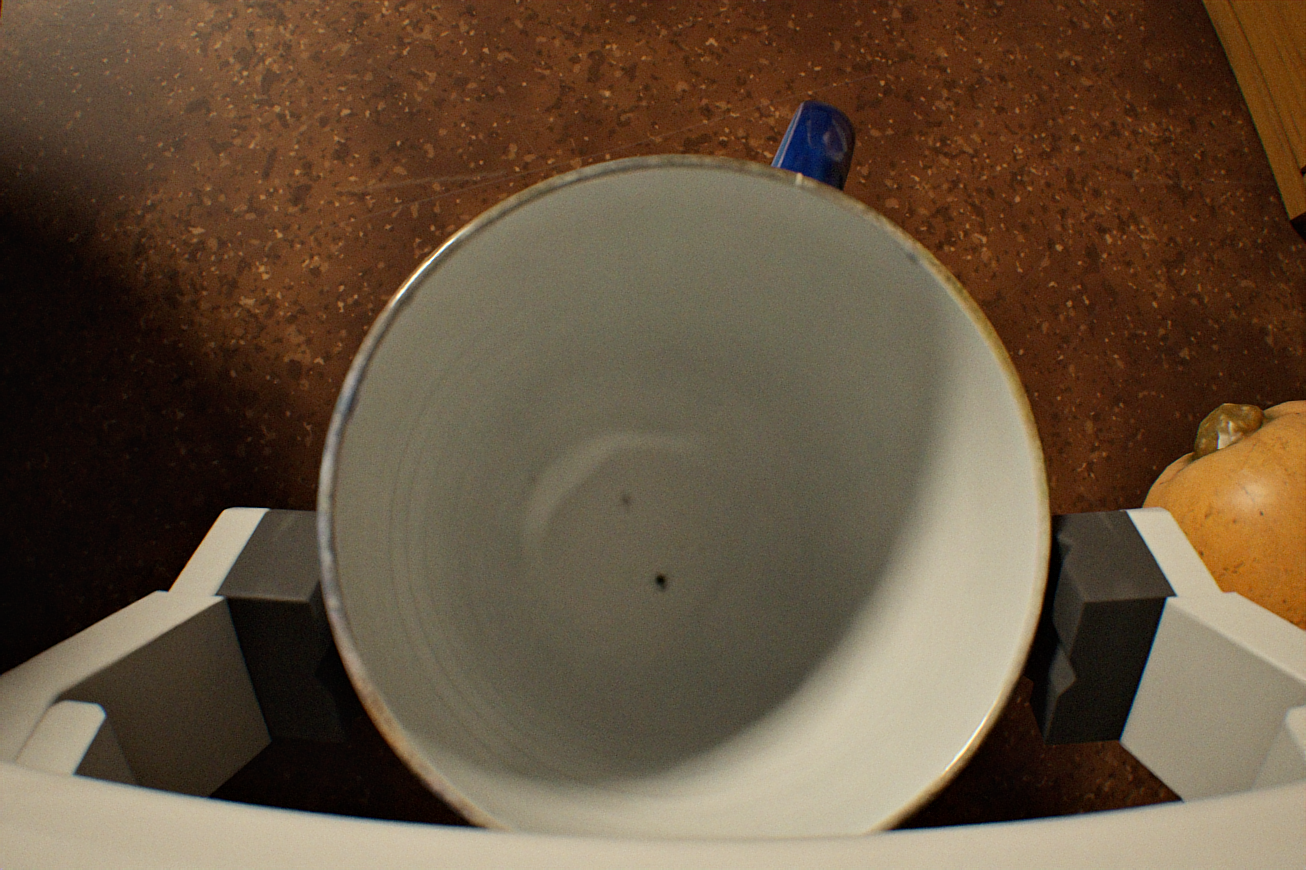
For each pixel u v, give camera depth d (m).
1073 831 0.051
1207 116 0.183
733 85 0.169
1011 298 0.167
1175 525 0.092
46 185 0.150
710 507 0.147
